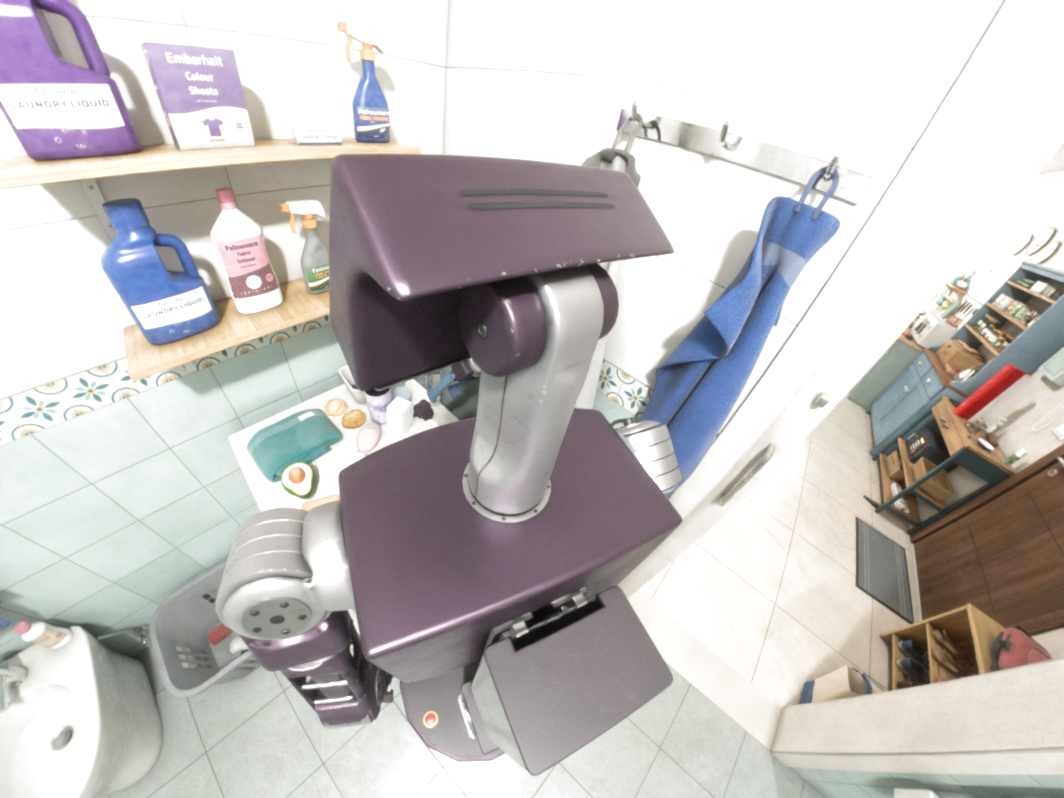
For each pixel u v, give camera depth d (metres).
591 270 0.187
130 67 0.415
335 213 0.122
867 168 0.395
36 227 0.429
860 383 3.219
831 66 0.368
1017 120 0.303
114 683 0.777
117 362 0.621
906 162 0.357
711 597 1.583
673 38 0.474
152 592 0.953
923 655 1.276
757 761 1.078
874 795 0.821
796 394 0.670
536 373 0.185
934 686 0.742
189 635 1.024
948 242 0.406
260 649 0.263
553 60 0.619
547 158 0.743
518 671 0.227
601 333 0.201
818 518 2.050
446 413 1.083
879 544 1.939
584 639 0.250
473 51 0.724
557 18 0.570
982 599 1.304
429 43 0.730
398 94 0.759
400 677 0.285
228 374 0.839
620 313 0.808
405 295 0.106
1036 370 1.691
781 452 0.743
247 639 0.257
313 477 0.791
